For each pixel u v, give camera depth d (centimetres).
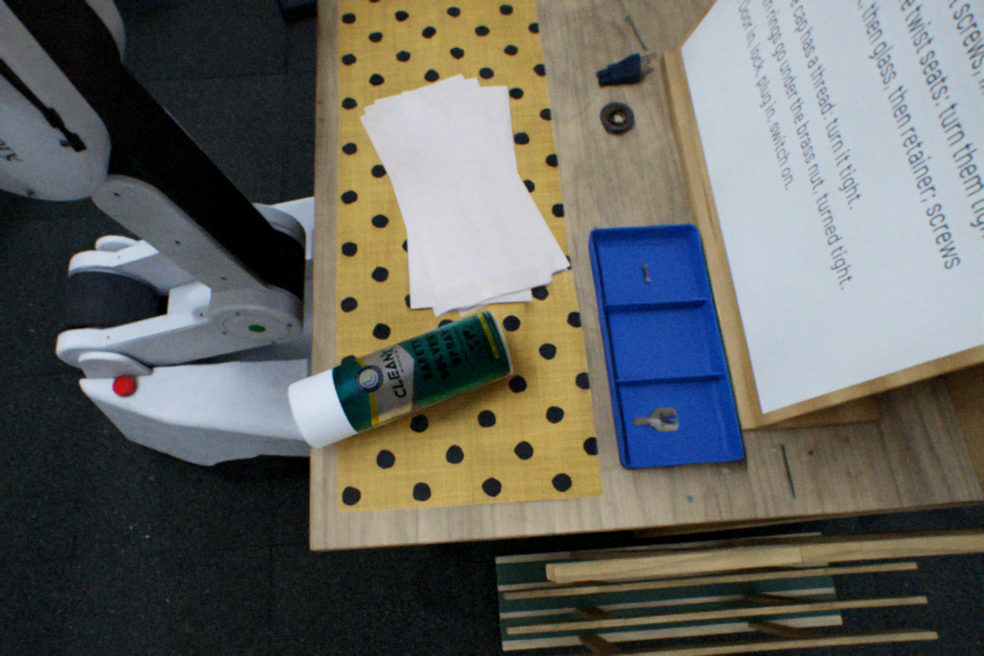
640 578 122.2
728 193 49.9
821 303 40.9
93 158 51.3
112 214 64.1
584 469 46.9
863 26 38.6
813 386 41.4
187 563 128.0
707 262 51.1
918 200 34.9
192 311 88.1
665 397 48.3
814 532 129.4
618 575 36.1
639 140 56.2
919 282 34.7
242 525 130.4
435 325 50.5
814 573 98.2
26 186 54.3
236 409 98.7
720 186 50.8
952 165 33.2
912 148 35.3
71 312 94.6
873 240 37.4
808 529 129.6
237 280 80.7
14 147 49.4
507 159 54.9
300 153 159.0
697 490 46.5
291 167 157.7
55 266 149.3
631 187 54.7
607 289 51.2
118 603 125.7
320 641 123.4
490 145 55.1
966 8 32.9
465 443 47.2
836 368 39.7
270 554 128.6
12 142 48.8
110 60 54.2
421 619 124.6
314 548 45.4
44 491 132.7
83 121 49.4
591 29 60.3
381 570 127.5
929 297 34.1
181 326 88.1
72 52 49.3
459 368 42.6
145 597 126.0
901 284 35.7
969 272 32.2
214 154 159.1
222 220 72.7
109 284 96.7
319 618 124.7
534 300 51.2
